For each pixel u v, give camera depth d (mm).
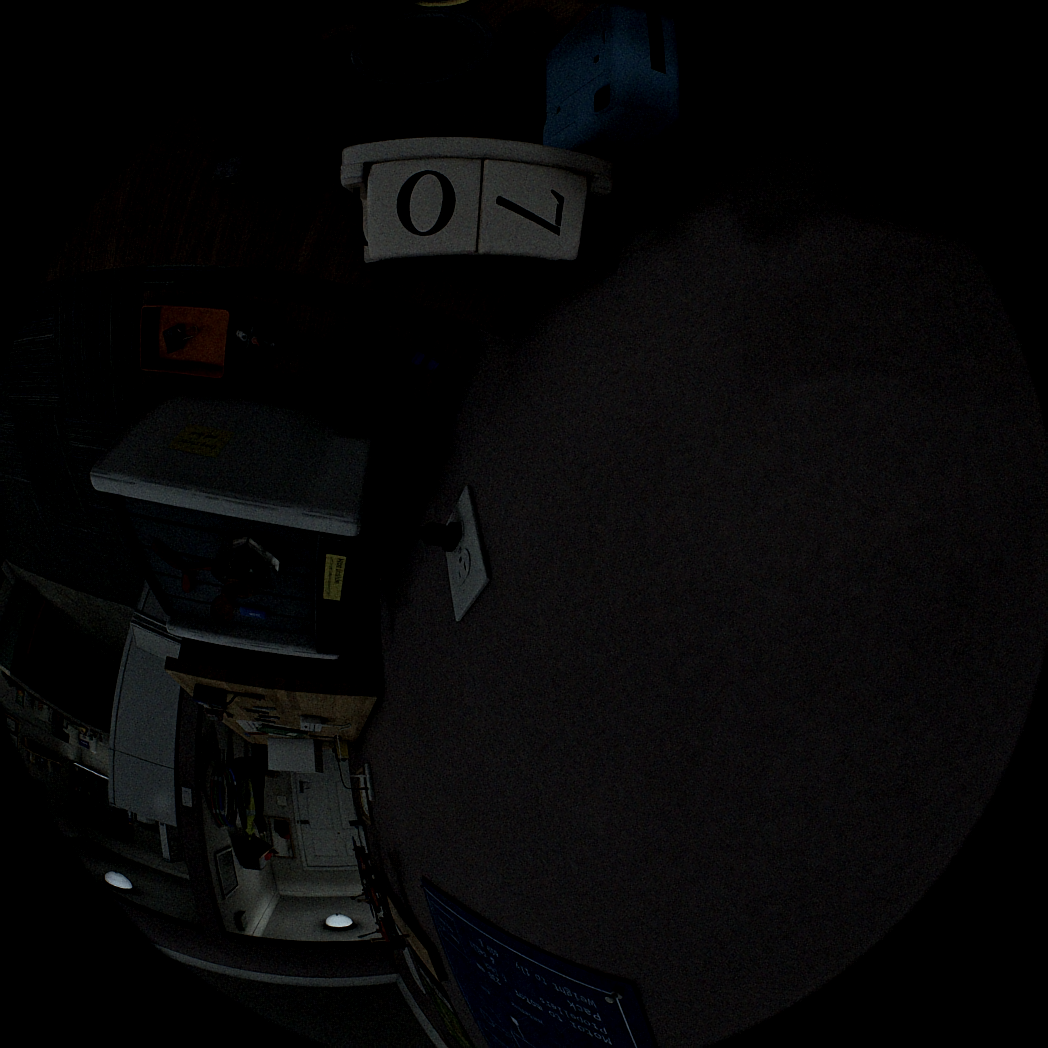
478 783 225
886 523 54
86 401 403
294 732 717
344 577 342
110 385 450
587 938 91
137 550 236
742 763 78
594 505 169
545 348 240
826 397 71
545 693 178
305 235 147
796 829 51
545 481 212
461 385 428
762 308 89
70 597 862
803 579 77
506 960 126
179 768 893
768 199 69
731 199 88
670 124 62
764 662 83
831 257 55
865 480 60
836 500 69
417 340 348
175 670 358
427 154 83
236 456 252
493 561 258
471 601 274
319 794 2657
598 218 195
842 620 63
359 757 1018
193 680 390
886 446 53
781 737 70
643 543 138
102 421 504
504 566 242
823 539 73
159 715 1009
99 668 1391
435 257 197
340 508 287
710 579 108
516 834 171
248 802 1450
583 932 95
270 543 315
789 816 55
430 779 321
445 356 374
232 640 393
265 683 464
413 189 100
